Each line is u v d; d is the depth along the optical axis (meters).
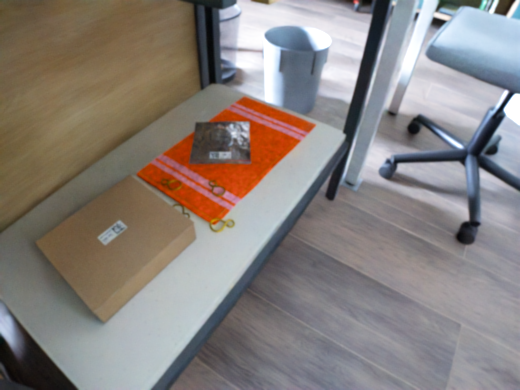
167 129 0.752
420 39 1.011
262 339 0.657
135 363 0.403
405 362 0.621
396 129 1.182
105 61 0.631
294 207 0.624
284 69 1.068
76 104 0.617
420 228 0.866
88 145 0.688
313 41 1.172
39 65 0.517
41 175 0.613
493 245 0.827
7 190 0.560
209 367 0.613
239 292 0.502
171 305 0.463
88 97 0.635
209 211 0.583
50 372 0.583
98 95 0.654
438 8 1.951
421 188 0.974
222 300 0.491
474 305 0.706
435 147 1.118
